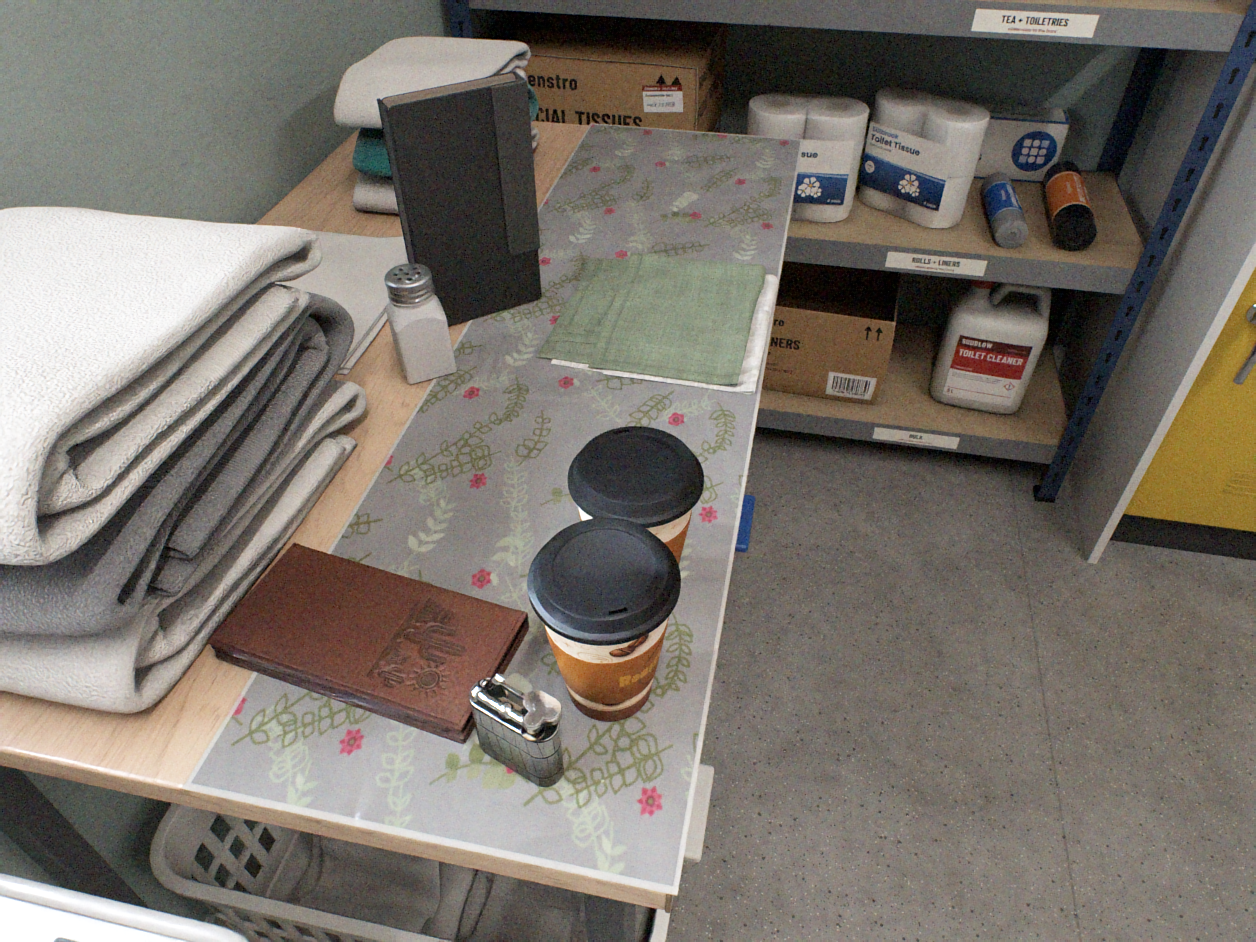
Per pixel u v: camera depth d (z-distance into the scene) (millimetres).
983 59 1720
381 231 1009
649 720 547
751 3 1362
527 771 510
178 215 928
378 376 808
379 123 948
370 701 543
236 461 586
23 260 581
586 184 1092
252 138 1032
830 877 1315
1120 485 1646
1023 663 1588
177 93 902
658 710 552
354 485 703
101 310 536
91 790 920
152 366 516
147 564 515
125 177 849
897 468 1965
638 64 1508
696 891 1301
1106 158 1776
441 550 651
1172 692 1542
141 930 438
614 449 559
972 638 1628
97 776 532
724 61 1752
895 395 1913
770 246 976
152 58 862
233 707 556
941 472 1955
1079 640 1623
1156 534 1767
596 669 489
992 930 1259
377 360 827
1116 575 1735
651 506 519
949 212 1602
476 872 1177
